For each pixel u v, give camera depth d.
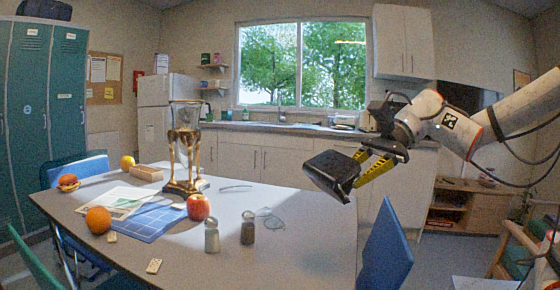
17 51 1.101
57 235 0.798
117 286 0.702
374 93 2.200
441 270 1.306
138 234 0.578
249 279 0.443
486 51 1.528
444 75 1.837
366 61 2.228
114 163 2.711
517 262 0.241
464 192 1.803
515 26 1.217
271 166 2.186
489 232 1.519
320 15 2.282
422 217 1.693
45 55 1.351
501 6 1.243
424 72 1.686
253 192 0.954
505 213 1.415
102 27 2.229
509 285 0.321
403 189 1.738
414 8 1.578
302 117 2.558
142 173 1.040
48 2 1.266
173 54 3.094
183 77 2.624
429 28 1.565
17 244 0.354
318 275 0.451
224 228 0.654
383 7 1.706
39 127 1.431
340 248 0.549
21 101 1.239
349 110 2.408
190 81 2.754
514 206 1.598
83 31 1.629
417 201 1.698
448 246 1.593
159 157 2.666
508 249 0.720
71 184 0.824
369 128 1.948
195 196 0.710
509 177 1.615
